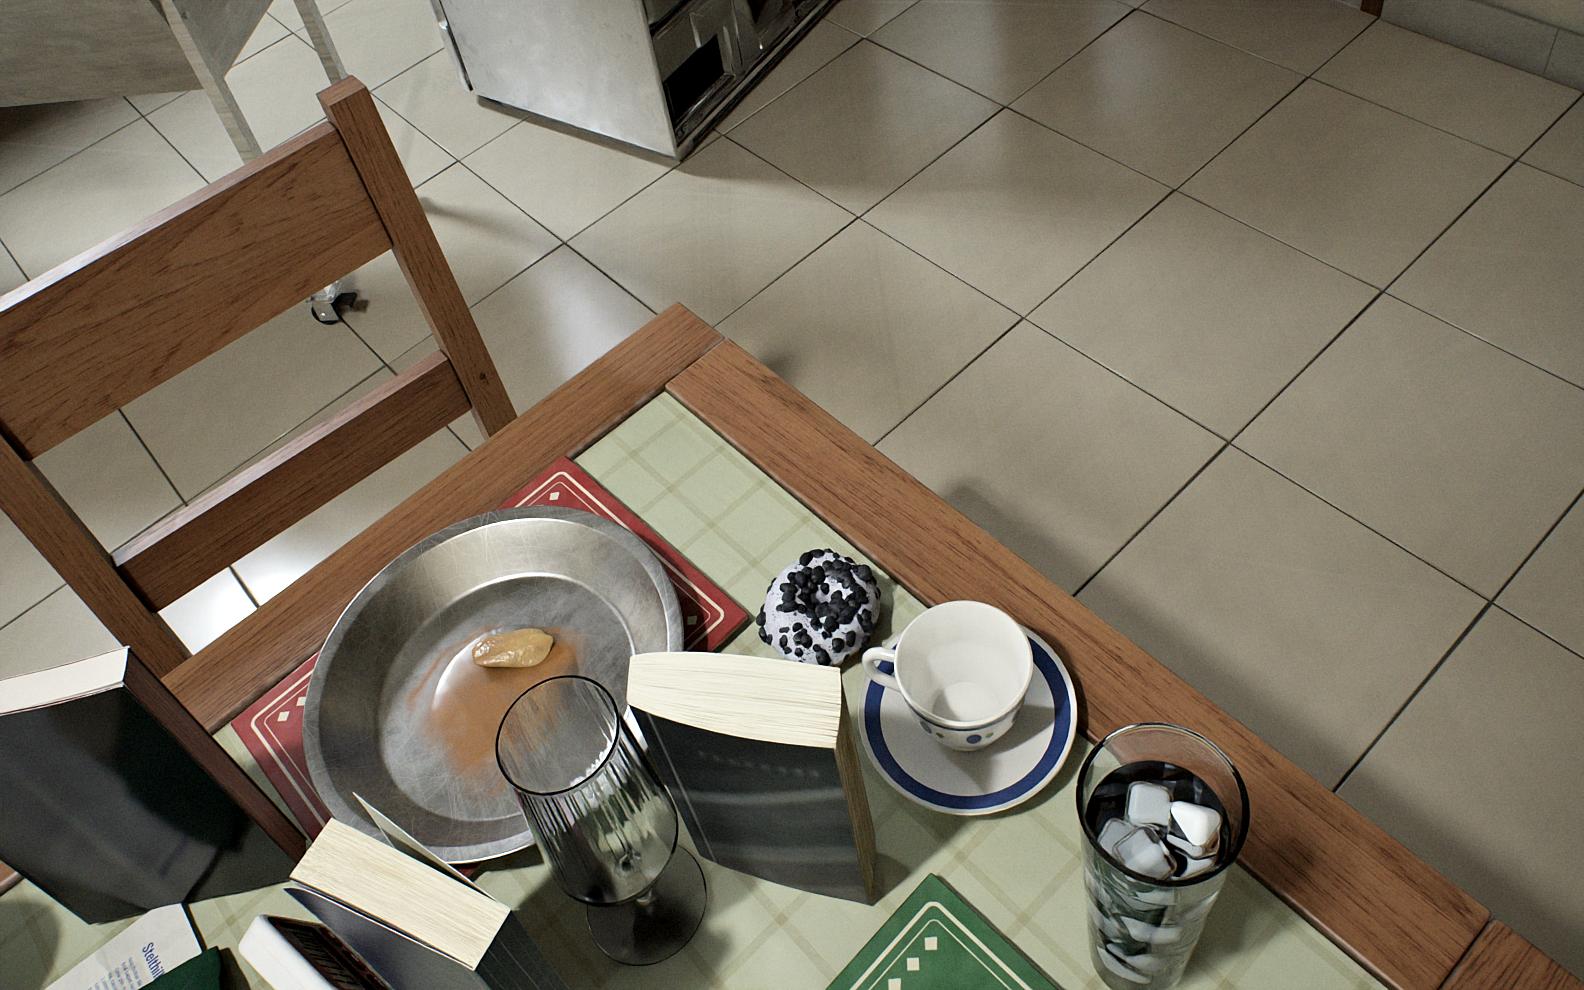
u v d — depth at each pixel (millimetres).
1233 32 2476
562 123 2626
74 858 731
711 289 2234
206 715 873
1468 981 647
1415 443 1796
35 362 959
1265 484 1792
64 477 2184
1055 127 2374
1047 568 1759
